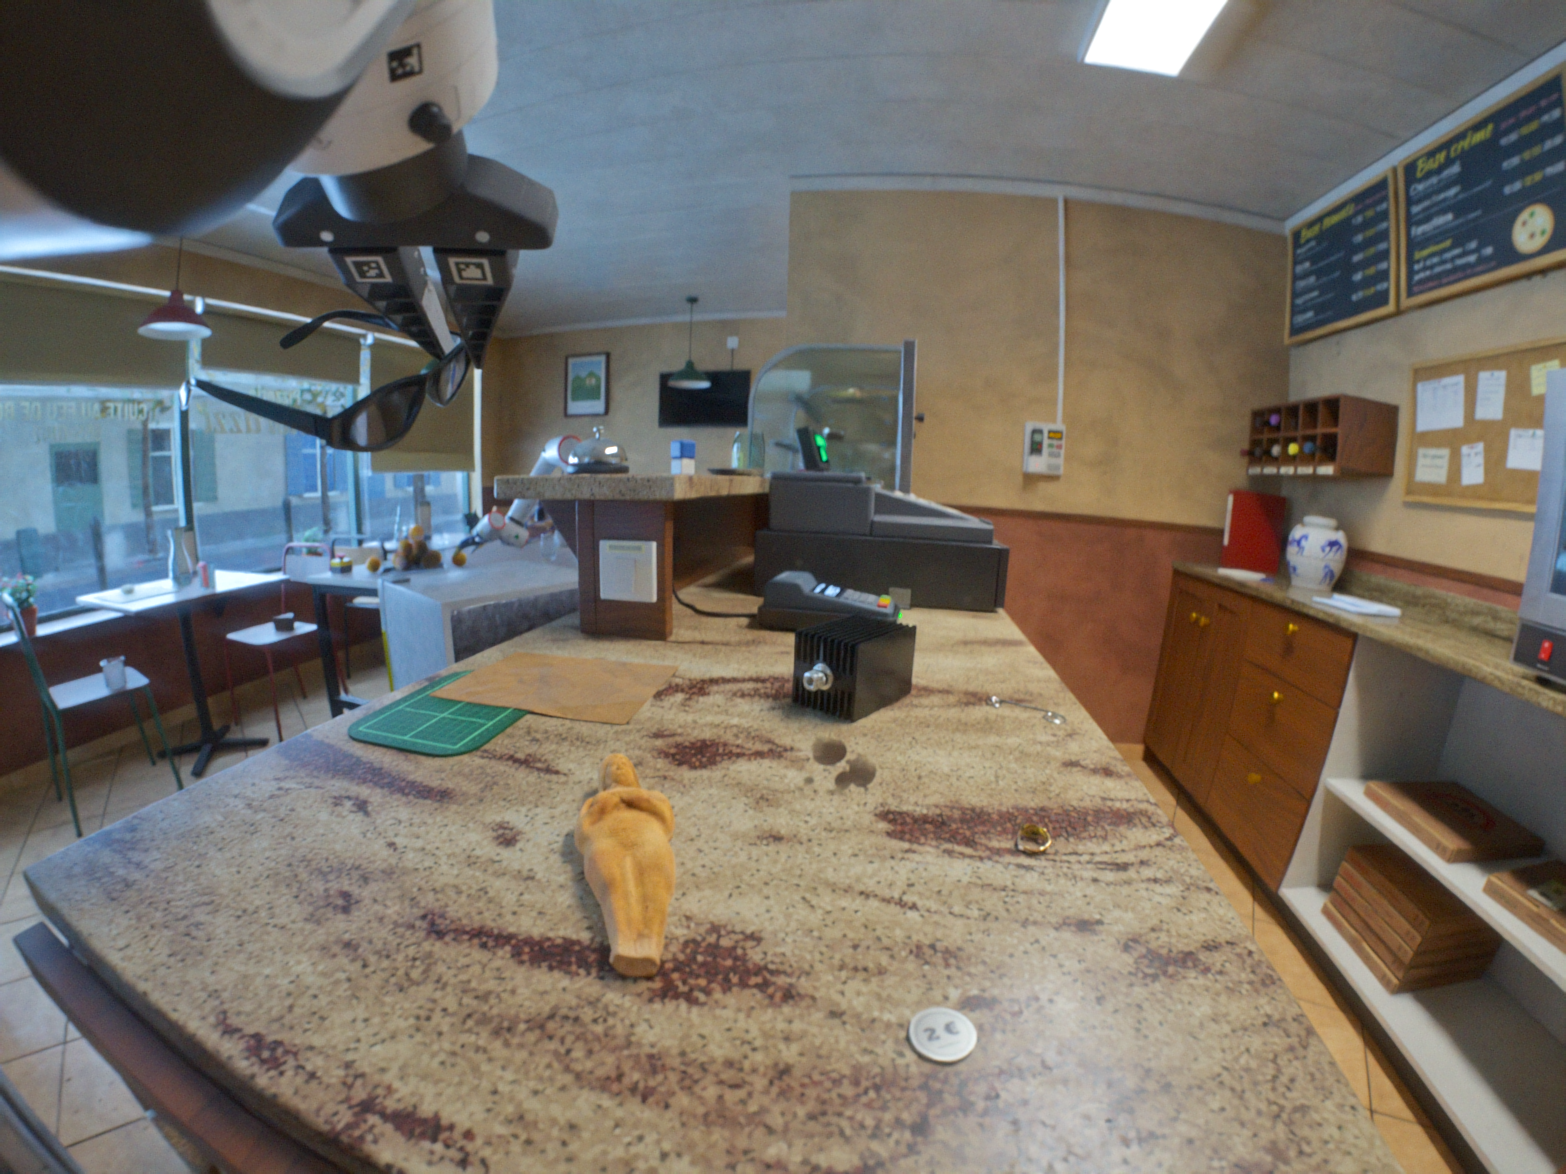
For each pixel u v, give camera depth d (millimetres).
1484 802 876
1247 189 1589
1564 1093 433
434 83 119
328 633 2136
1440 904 806
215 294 2089
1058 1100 155
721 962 228
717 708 513
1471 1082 550
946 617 891
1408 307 1148
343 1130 126
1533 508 819
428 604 1219
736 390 4238
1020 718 500
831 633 514
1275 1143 119
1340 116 1027
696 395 4301
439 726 432
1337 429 1378
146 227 52
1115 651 2278
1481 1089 528
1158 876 273
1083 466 2160
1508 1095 490
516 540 2202
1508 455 888
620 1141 144
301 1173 123
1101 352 2050
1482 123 723
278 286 2446
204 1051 136
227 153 53
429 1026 175
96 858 206
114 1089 594
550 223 209
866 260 2152
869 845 317
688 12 1134
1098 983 207
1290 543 1623
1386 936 885
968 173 1941
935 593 938
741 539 1439
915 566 935
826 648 500
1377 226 1218
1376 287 1273
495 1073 162
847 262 2167
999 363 2143
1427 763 1100
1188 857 286
